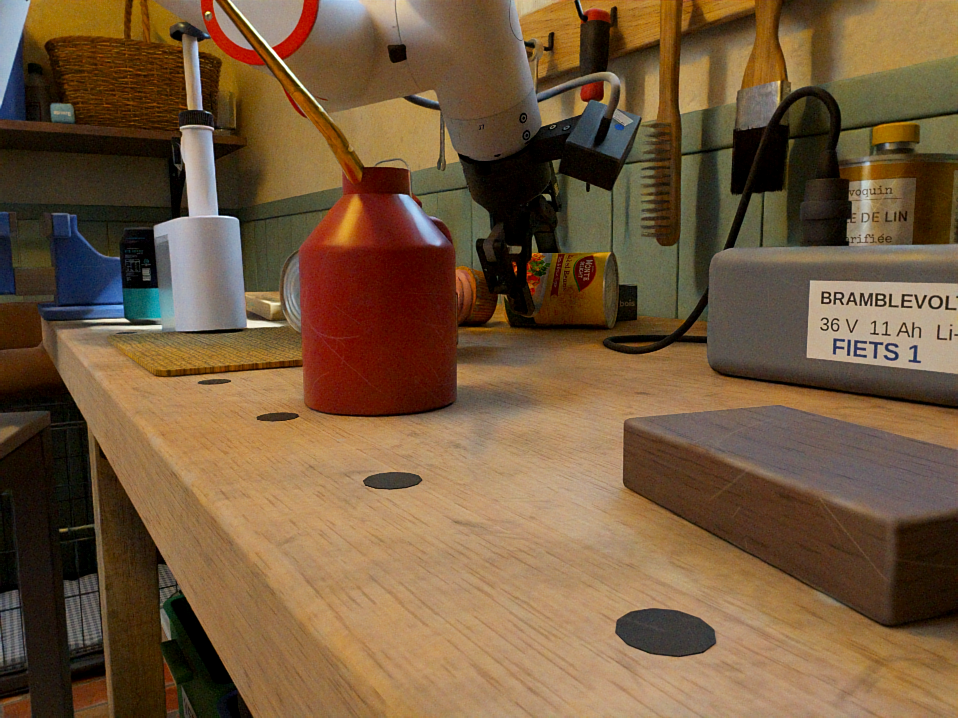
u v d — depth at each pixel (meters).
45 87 2.030
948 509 0.151
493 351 0.586
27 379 1.692
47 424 0.871
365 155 1.595
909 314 0.362
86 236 2.218
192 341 0.631
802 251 0.408
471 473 0.257
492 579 0.172
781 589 0.166
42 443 0.853
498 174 0.651
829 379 0.398
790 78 0.745
